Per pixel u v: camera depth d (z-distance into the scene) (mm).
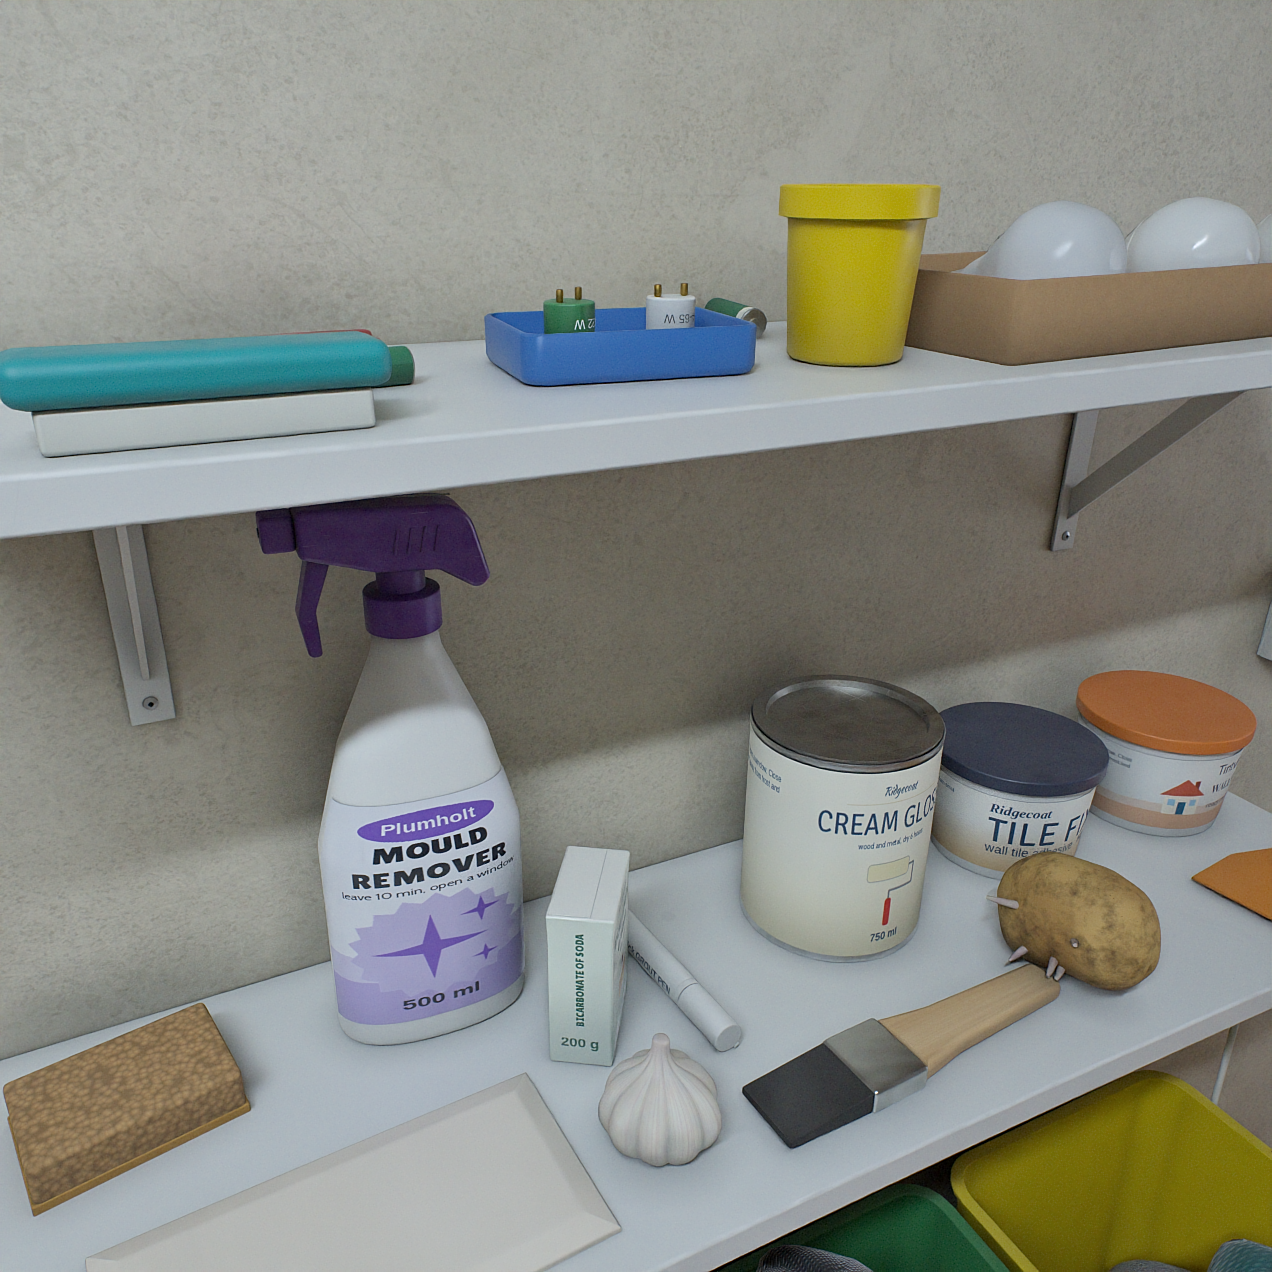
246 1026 575
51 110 425
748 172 563
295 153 467
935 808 718
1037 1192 1036
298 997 595
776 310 600
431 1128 507
